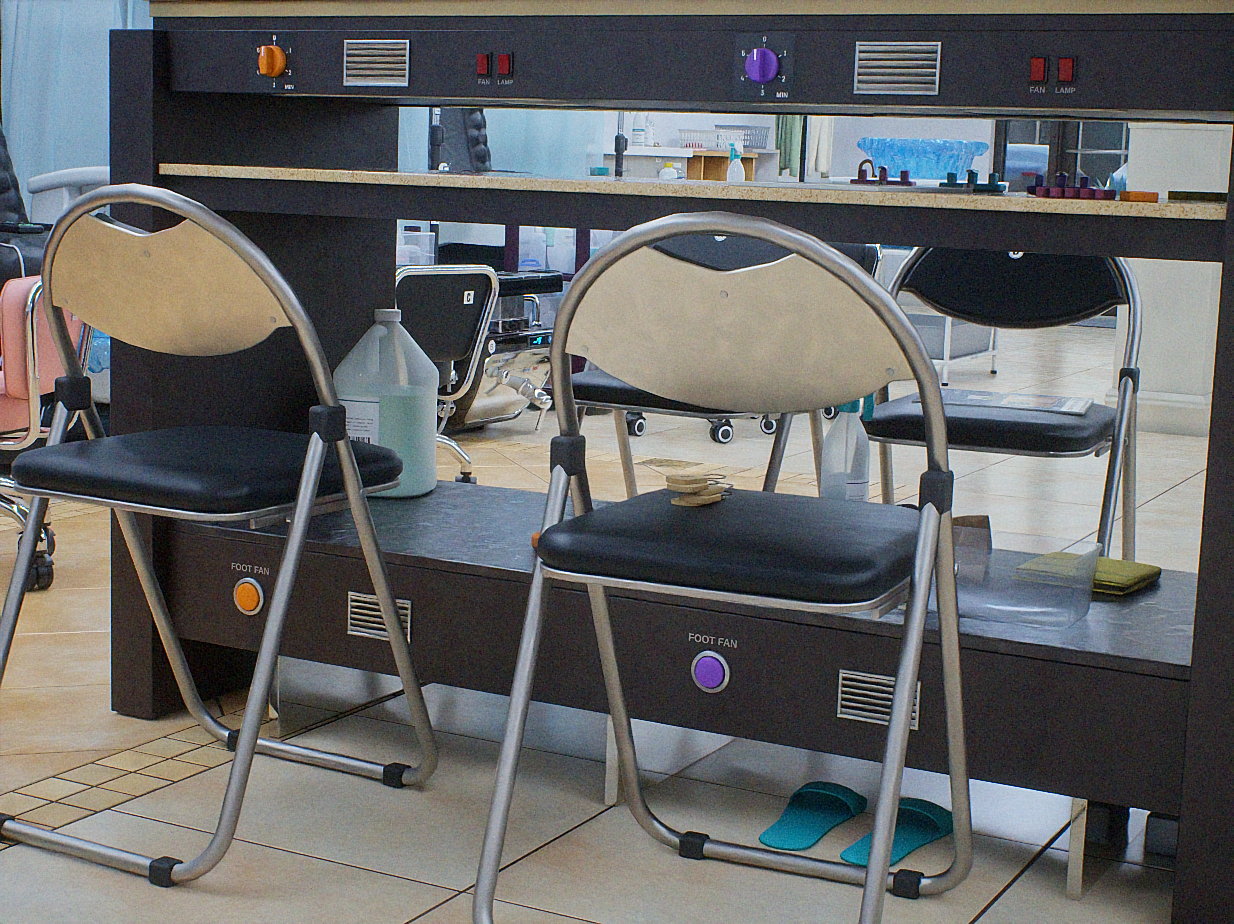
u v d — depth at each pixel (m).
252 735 2.295
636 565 1.993
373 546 2.462
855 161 12.549
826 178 12.263
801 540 2.008
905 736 1.962
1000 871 2.444
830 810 2.641
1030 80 2.258
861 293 1.935
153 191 2.317
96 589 3.817
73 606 3.671
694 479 2.185
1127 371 3.161
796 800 2.678
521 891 2.326
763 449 5.992
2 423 3.721
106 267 2.420
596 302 2.066
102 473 2.353
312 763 2.759
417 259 5.471
